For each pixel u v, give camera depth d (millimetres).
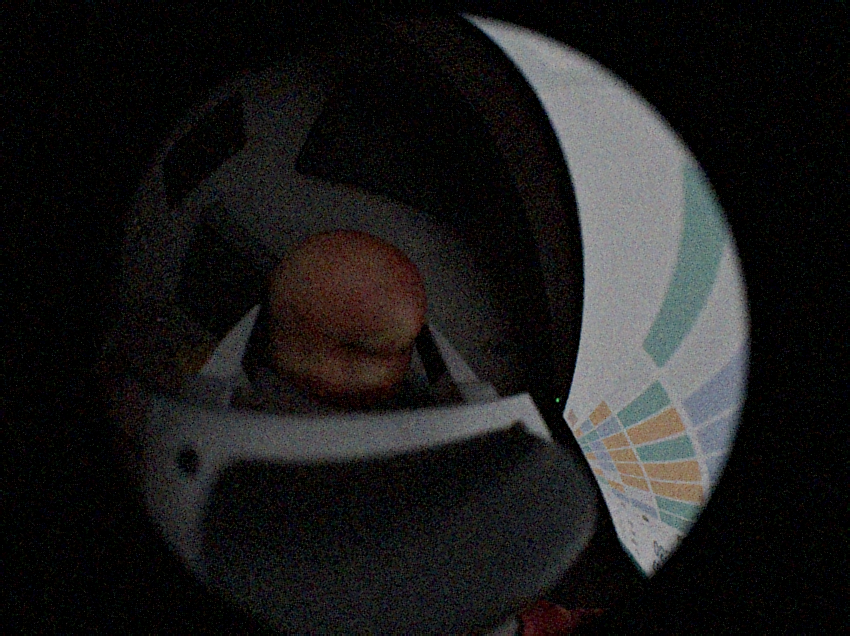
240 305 136
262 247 126
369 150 96
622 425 78
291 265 58
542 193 53
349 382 81
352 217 141
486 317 260
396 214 149
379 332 74
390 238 163
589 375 108
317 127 71
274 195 105
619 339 59
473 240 181
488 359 331
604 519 306
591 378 107
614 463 103
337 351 84
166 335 123
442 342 100
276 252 138
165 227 56
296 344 67
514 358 353
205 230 78
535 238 83
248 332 57
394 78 53
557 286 93
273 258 135
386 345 79
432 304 225
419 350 109
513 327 290
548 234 70
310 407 304
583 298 75
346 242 63
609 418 96
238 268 114
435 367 94
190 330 142
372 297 66
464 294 226
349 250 62
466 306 239
